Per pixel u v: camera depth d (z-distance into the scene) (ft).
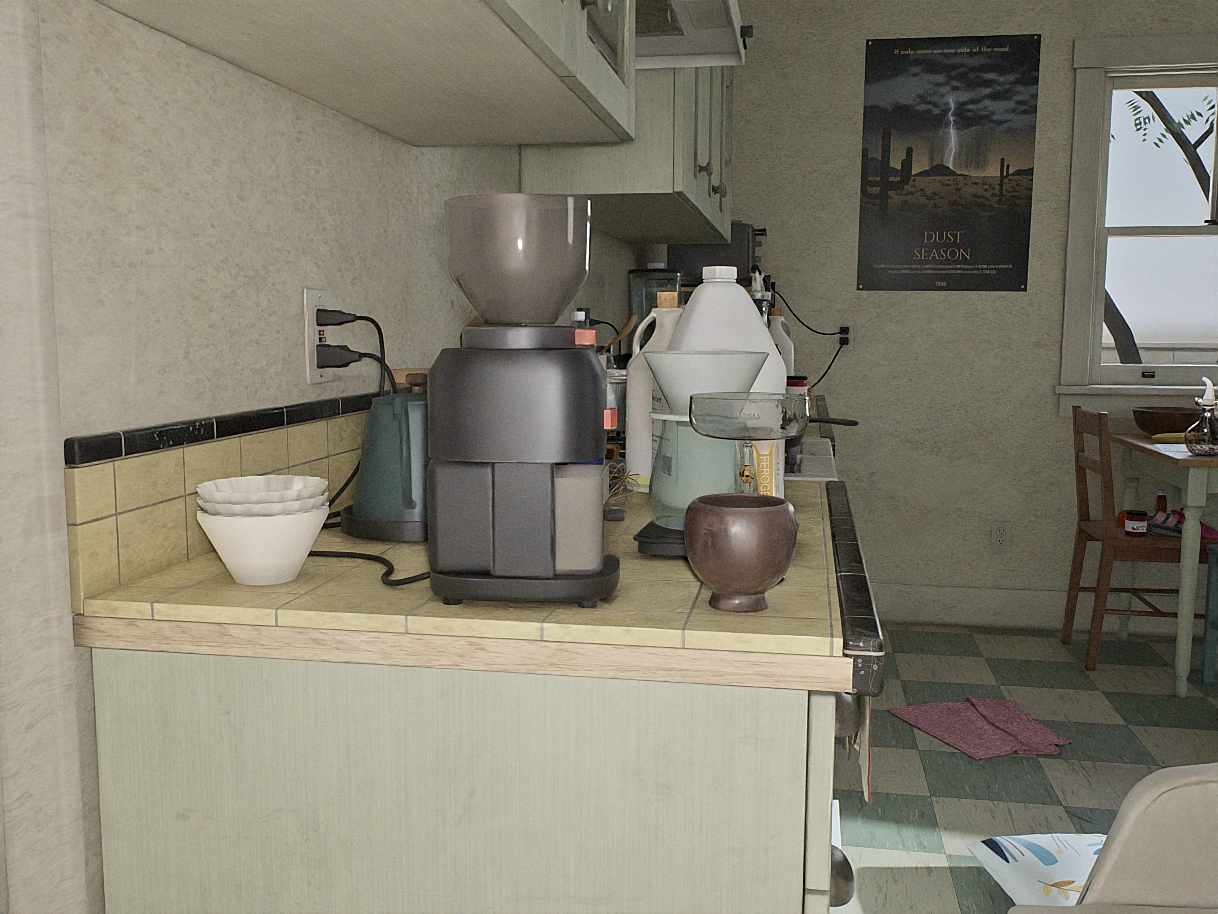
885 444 13.930
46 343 2.805
